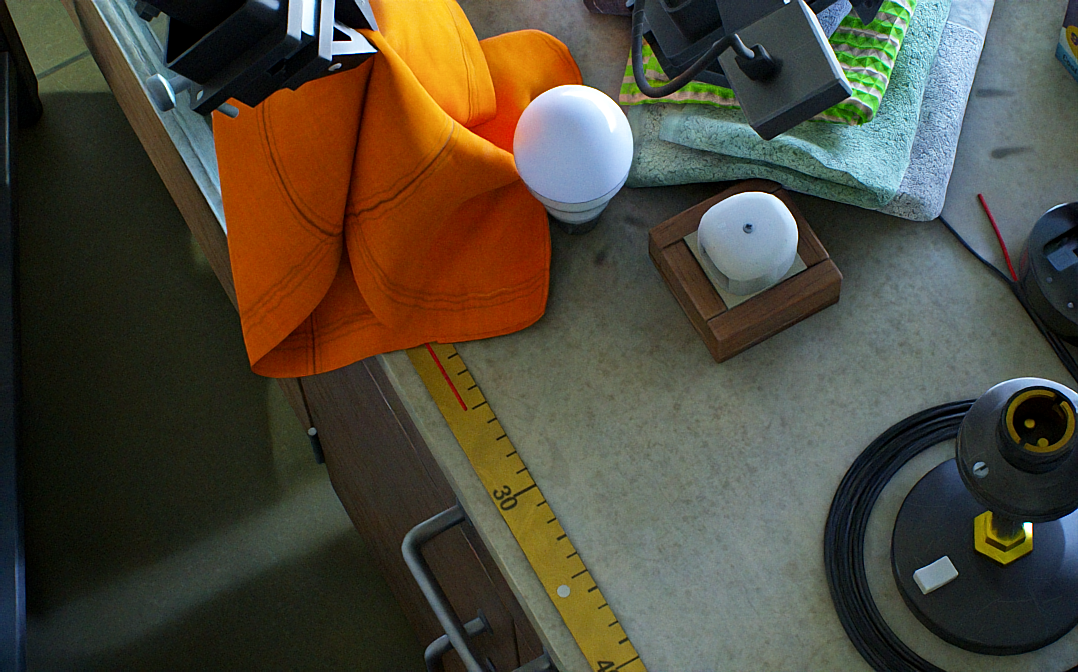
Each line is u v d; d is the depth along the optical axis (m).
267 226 1.412
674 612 1.382
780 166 1.426
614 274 1.451
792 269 1.417
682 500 1.404
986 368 1.427
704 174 1.437
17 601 2.200
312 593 2.339
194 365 2.418
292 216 1.393
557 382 1.430
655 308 1.444
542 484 1.409
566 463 1.413
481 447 1.416
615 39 1.503
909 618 1.379
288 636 2.325
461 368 1.432
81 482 2.381
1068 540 1.369
